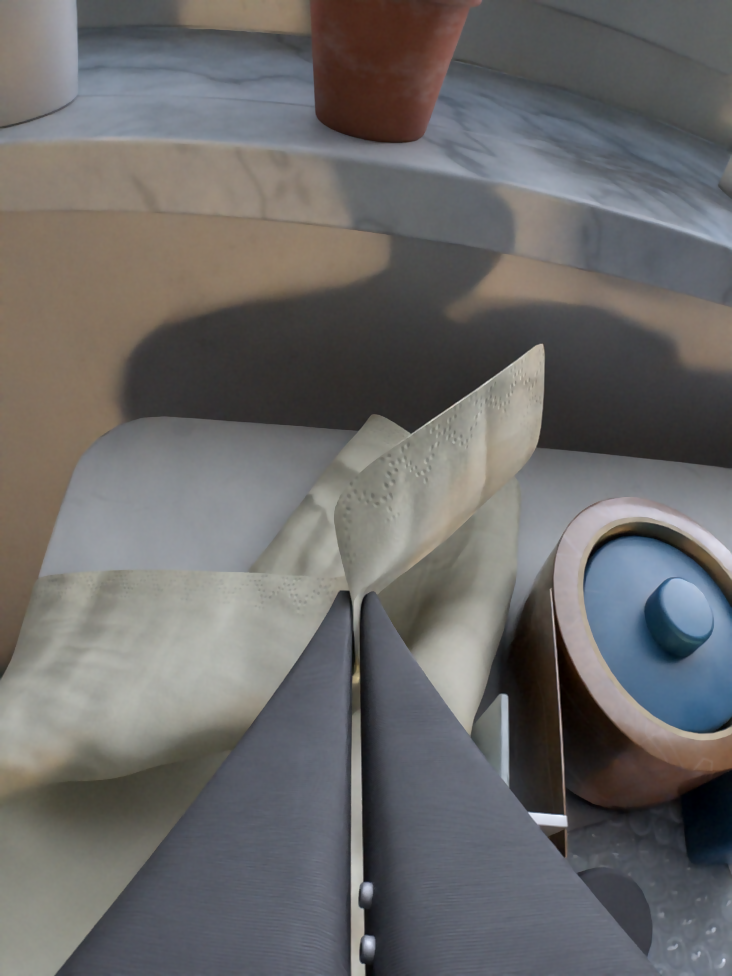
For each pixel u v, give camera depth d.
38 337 0.309
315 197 0.209
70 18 0.182
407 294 0.310
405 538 0.129
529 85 0.351
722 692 0.164
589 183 0.231
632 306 0.320
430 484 0.132
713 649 0.173
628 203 0.226
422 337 0.332
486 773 0.067
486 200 0.213
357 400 0.366
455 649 0.164
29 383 0.333
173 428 0.261
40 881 0.134
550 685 0.158
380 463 0.123
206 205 0.207
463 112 0.265
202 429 0.264
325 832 0.057
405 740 0.074
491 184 0.208
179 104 0.214
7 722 0.137
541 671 0.167
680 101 0.368
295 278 0.298
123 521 0.225
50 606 0.187
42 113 0.192
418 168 0.203
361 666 0.108
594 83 0.362
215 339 0.323
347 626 0.111
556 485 0.281
